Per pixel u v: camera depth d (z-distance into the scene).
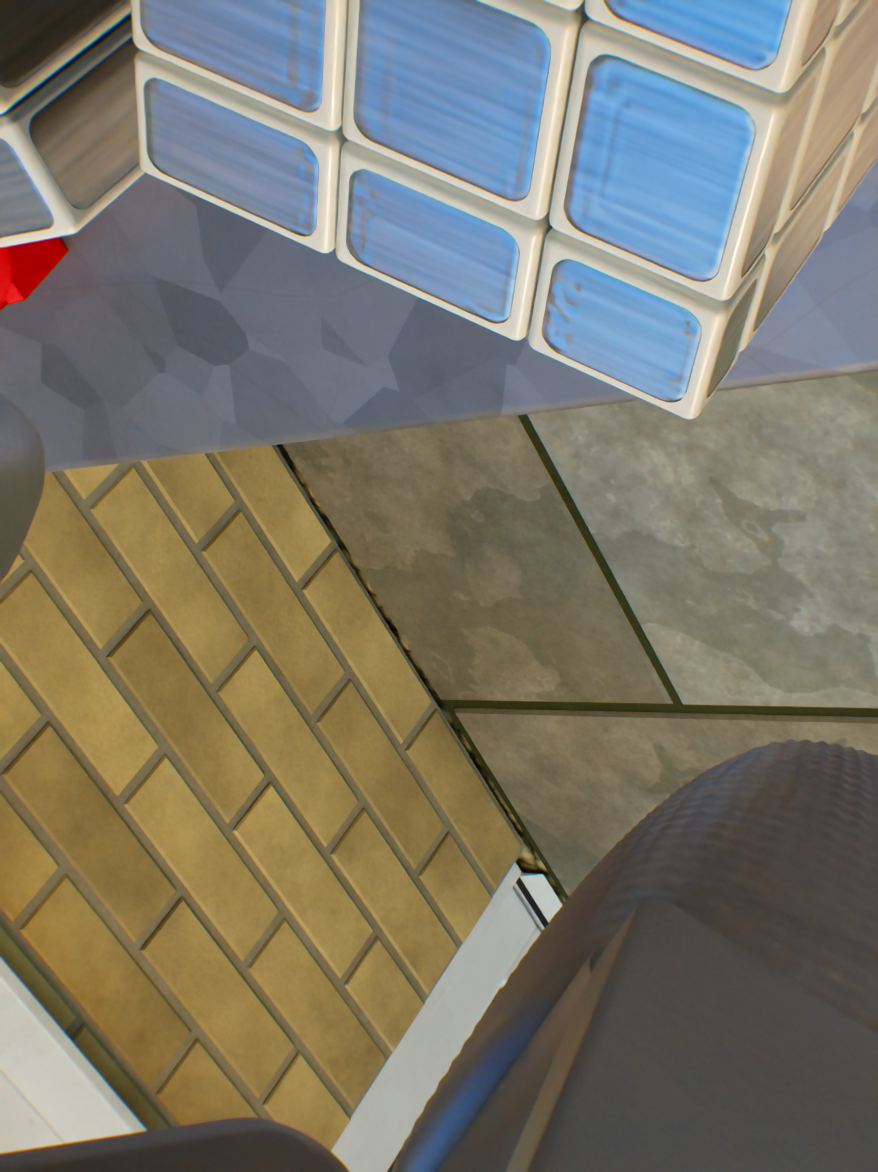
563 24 0.131
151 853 1.668
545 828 2.014
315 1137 1.801
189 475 1.713
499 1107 0.063
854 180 0.169
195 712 1.708
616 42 0.130
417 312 0.245
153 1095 1.660
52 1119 1.640
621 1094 0.051
